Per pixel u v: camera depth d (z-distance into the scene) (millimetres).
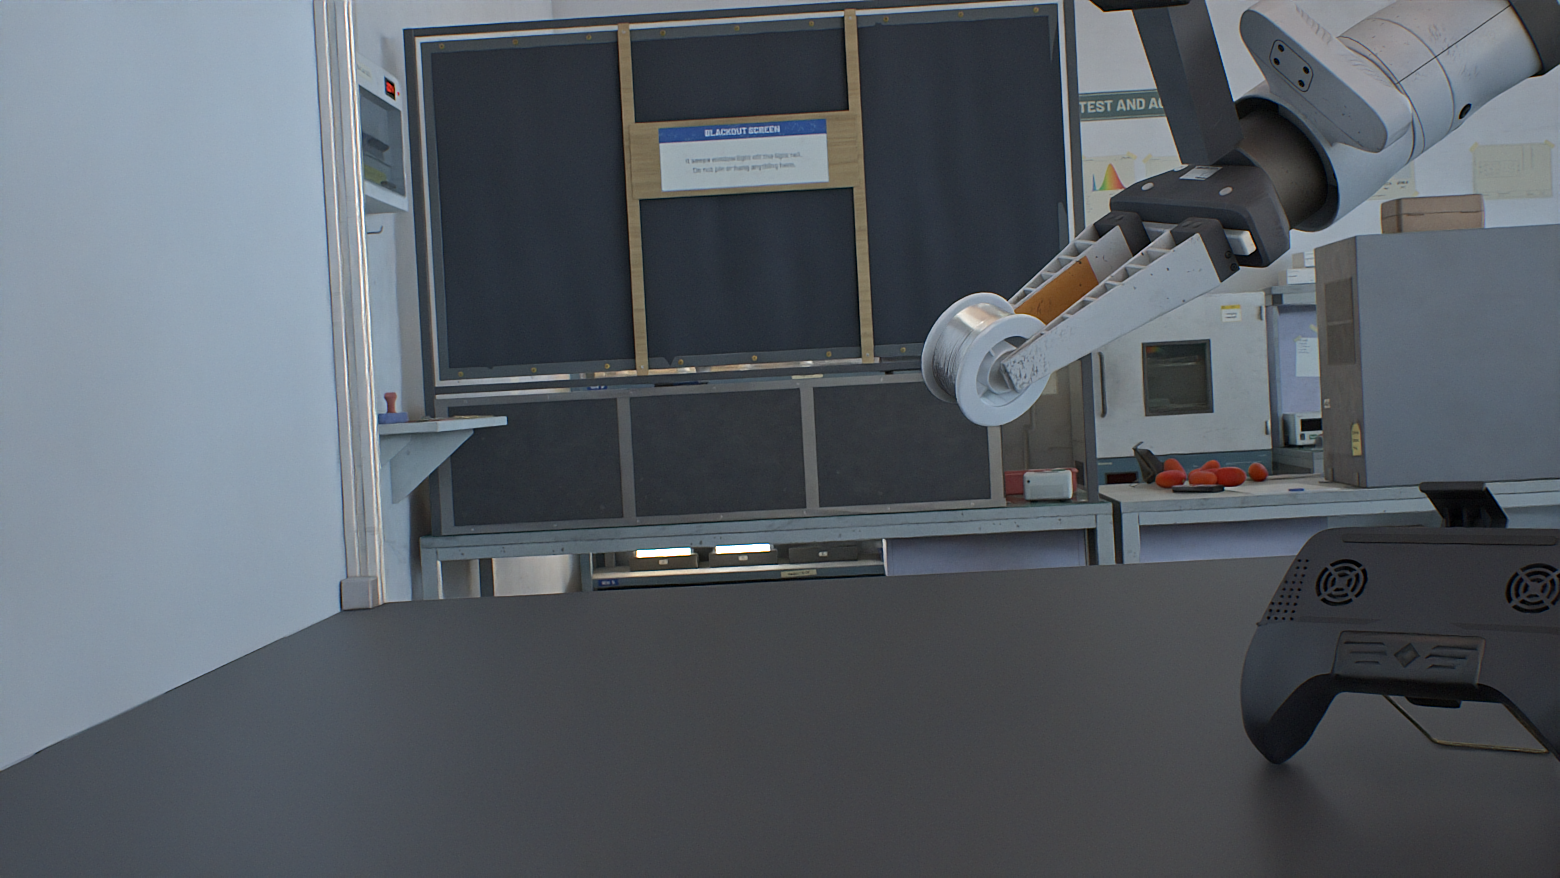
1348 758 810
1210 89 852
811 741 916
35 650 1007
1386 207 4624
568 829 754
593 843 728
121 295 1162
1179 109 861
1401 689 755
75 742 1029
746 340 4472
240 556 1374
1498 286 4398
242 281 1415
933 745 889
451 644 1372
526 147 4483
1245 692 800
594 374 7268
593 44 4469
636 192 4461
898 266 4459
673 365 4480
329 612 1615
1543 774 759
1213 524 4657
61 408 1060
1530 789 734
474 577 5268
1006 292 4443
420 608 1636
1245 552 4656
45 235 1050
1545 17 881
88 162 1120
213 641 1303
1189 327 6659
